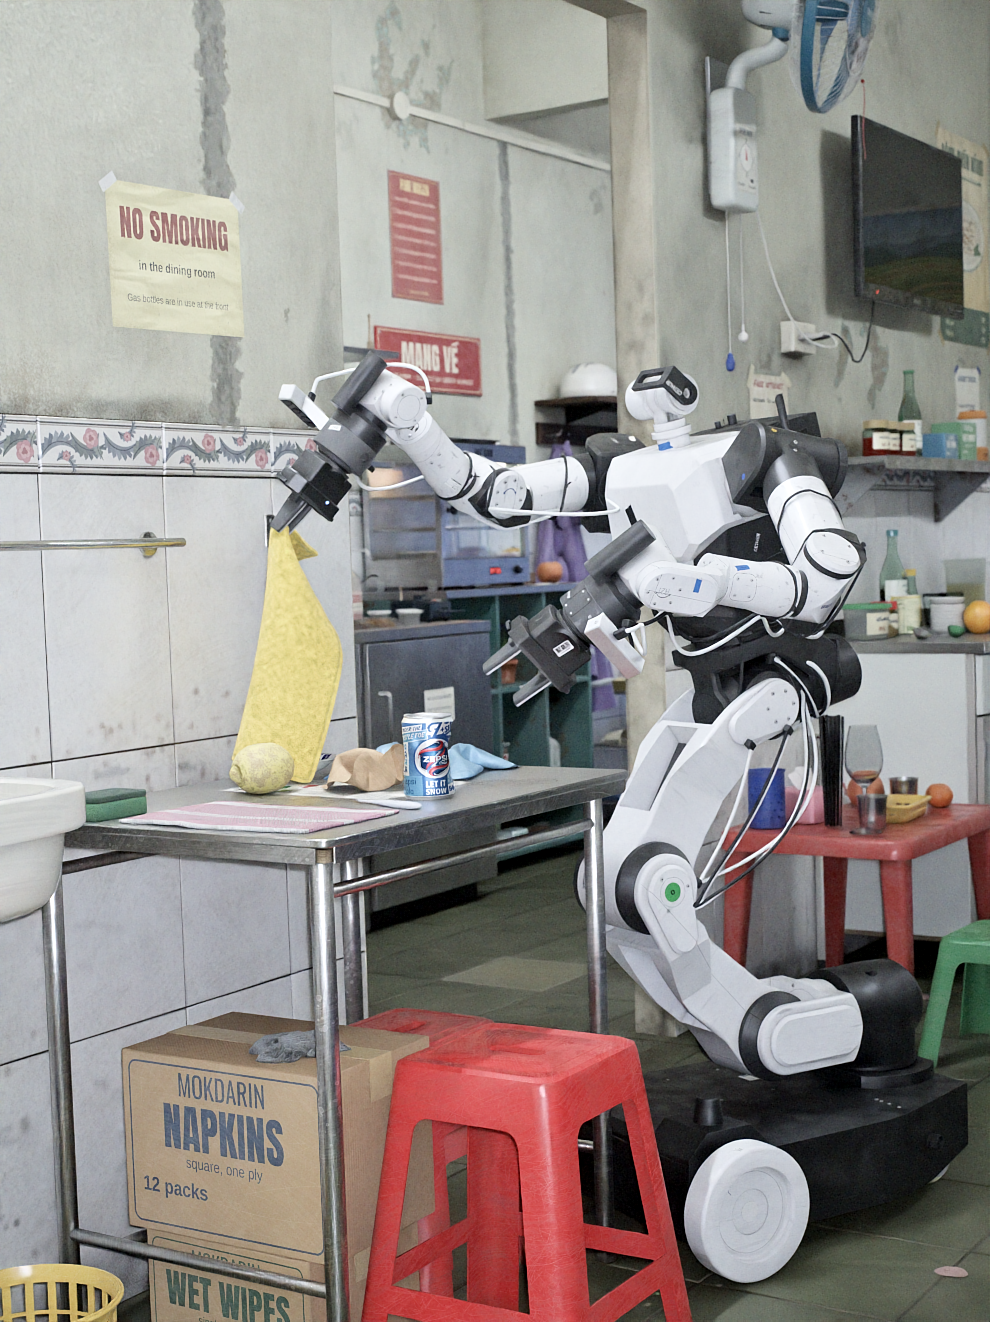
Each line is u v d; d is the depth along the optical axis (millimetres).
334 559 3259
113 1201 2836
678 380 2986
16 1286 2681
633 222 4196
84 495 2777
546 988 4794
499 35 6905
